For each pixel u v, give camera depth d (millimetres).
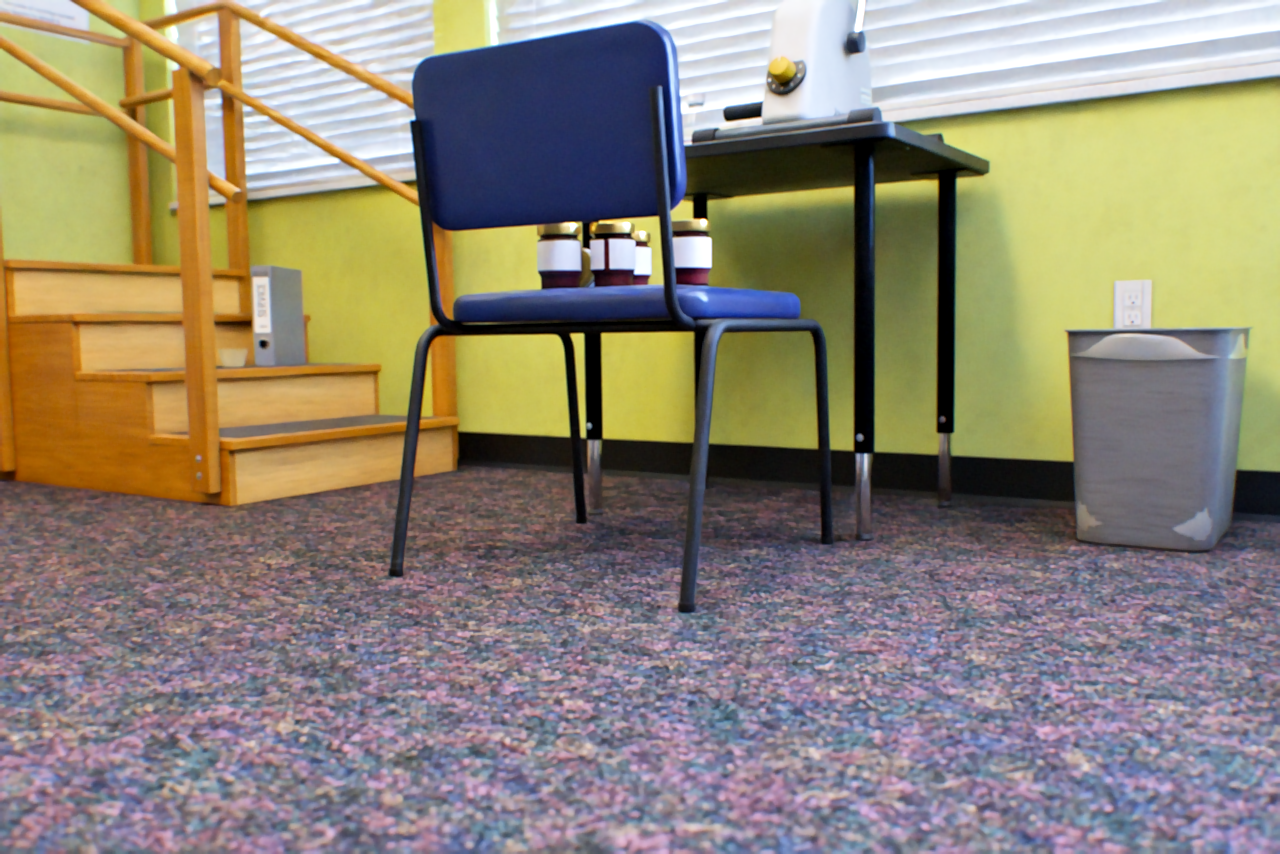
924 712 1130
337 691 1224
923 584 1696
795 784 955
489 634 1448
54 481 3005
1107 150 2302
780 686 1219
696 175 2353
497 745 1056
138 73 3943
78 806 931
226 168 3693
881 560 1876
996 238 2439
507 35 3182
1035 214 2390
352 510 2499
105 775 997
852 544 2020
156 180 4090
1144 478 1927
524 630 1465
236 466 2605
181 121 2527
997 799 919
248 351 3352
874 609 1549
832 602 1592
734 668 1287
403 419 3118
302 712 1157
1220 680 1218
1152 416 1907
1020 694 1181
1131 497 1942
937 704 1154
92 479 2903
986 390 2477
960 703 1156
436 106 1739
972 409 2497
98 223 3969
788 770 986
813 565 1844
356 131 3540
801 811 902
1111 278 2316
